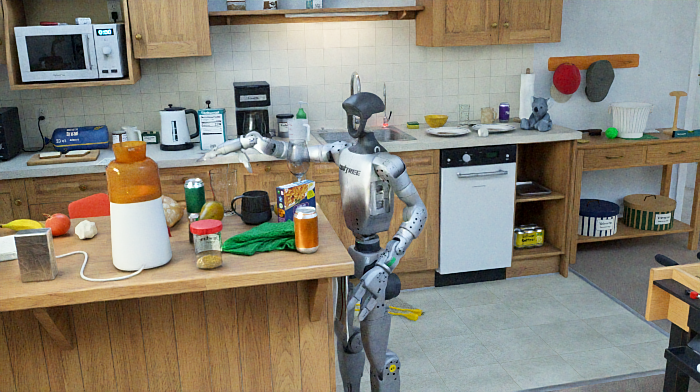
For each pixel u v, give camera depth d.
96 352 1.882
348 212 2.252
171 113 3.420
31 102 3.593
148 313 1.883
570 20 4.122
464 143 3.526
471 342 3.186
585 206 4.262
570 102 4.272
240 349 1.973
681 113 4.466
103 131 3.533
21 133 3.545
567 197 3.813
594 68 4.124
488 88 4.120
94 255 1.816
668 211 4.232
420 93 4.037
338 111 3.961
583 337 3.200
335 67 3.887
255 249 1.802
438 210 3.643
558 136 3.630
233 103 3.820
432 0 3.596
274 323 1.973
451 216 3.657
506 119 4.035
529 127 3.757
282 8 3.744
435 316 3.475
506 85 4.140
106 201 2.956
